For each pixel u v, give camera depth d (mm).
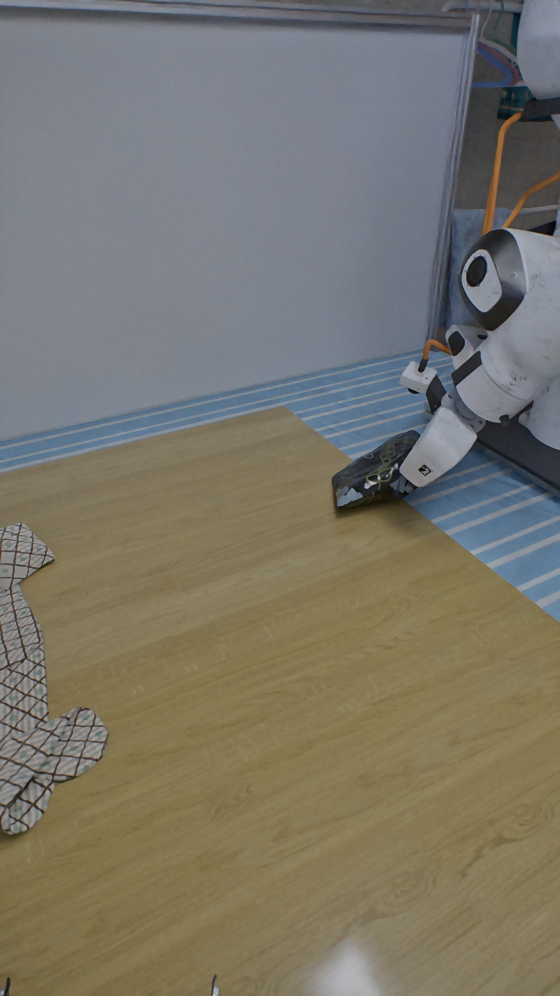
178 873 459
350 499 820
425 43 1062
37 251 933
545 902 441
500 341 645
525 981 402
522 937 422
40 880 456
